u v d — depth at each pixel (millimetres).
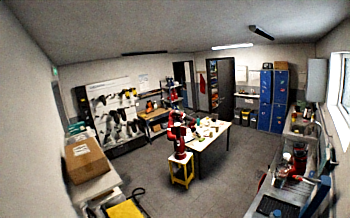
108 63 3269
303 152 1041
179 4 669
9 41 294
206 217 1537
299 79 2847
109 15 670
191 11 795
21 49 422
